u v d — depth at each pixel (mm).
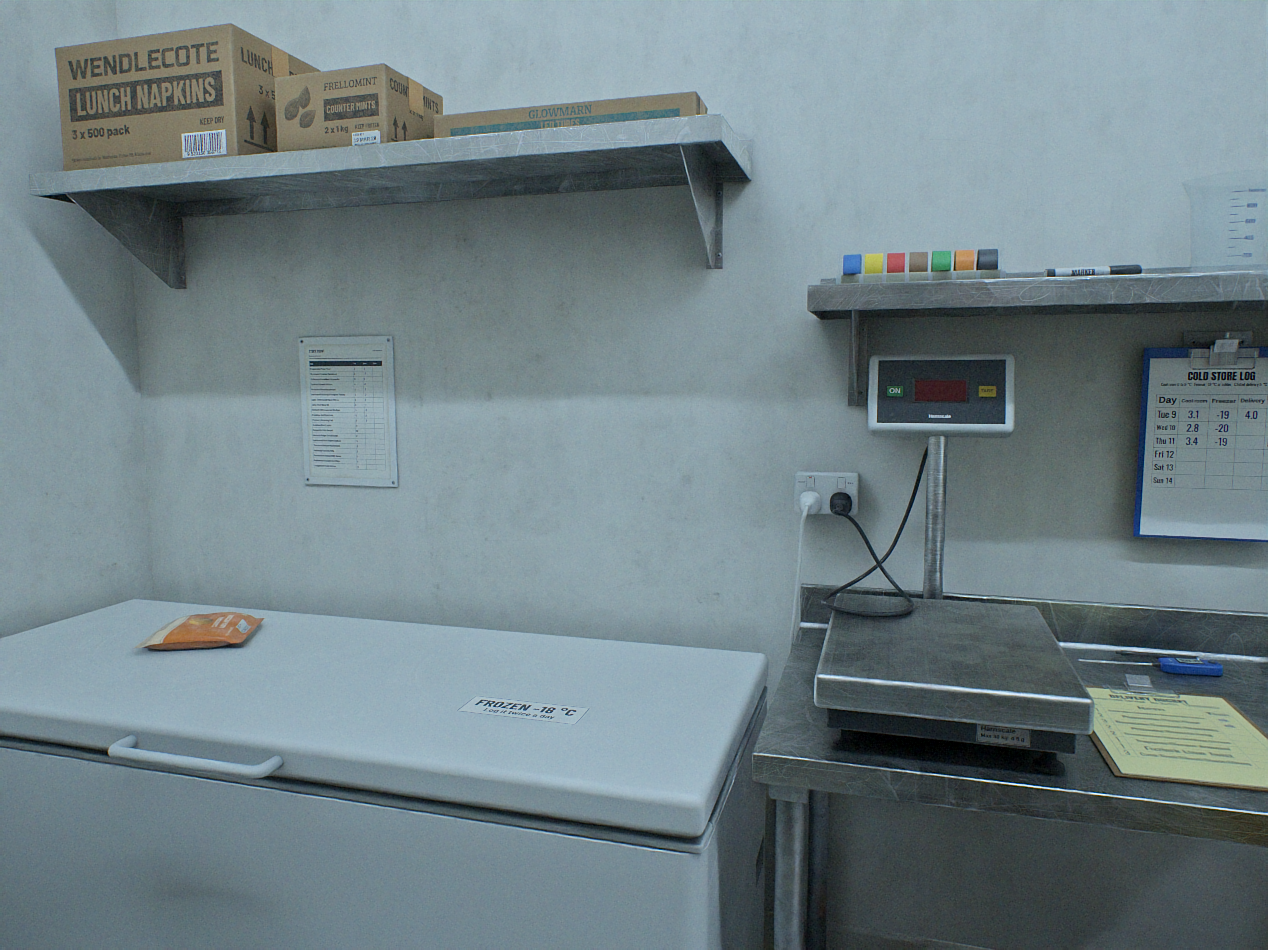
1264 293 1201
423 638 1716
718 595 1727
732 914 1297
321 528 1973
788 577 1684
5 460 1764
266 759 1241
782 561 1684
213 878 1299
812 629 1632
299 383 1949
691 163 1444
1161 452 1451
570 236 1736
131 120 1658
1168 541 1492
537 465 1807
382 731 1268
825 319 1605
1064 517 1534
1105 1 1435
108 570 2004
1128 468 1498
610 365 1740
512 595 1855
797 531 1669
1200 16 1400
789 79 1587
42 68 1817
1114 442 1499
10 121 1755
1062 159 1477
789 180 1606
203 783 1286
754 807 1490
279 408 1971
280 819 1253
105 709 1355
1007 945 1639
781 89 1593
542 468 1805
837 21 1554
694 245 1668
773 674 1712
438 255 1821
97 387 1963
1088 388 1502
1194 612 1463
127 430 2043
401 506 1908
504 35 1731
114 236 1833
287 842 1253
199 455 2047
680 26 1632
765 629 1707
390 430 1890
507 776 1137
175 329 2029
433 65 1780
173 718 1319
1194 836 967
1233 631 1450
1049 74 1469
